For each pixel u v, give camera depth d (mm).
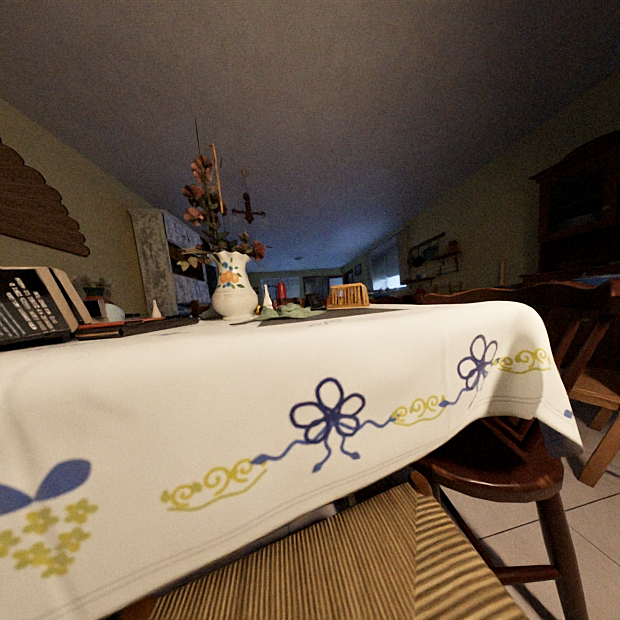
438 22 903
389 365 171
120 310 536
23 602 109
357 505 240
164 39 882
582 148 1204
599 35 1003
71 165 1376
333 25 883
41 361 117
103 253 1553
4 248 1010
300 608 162
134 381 118
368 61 1029
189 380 128
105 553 120
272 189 2084
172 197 2073
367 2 823
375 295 4123
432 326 193
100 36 855
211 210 458
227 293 474
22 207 1081
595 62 1127
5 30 815
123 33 852
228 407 137
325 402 156
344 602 163
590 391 570
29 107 1108
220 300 473
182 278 2124
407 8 850
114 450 117
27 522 108
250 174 1821
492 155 1846
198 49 925
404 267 3408
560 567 303
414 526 212
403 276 3504
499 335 218
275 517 153
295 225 3088
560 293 323
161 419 124
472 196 2141
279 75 1057
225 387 136
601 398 545
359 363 164
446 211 2500
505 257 1875
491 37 974
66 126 1232
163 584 133
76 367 114
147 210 1844
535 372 214
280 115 1280
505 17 906
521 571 308
